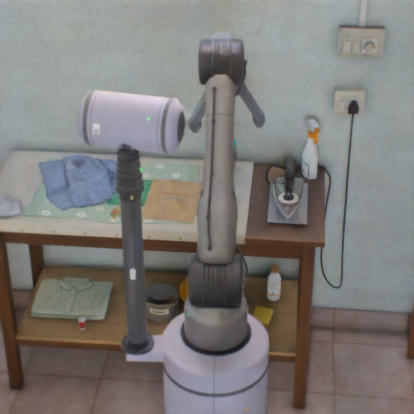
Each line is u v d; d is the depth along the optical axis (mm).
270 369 3968
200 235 2559
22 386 3885
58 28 3574
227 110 2547
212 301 2576
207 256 2553
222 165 2548
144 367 3978
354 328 4175
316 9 3441
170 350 2653
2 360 4017
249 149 3767
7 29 3596
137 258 2501
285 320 3811
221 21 3498
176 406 2691
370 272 4023
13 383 3857
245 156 3786
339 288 4082
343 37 3452
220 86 2540
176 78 3635
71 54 3625
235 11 3473
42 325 3789
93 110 2308
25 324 3794
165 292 3812
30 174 3688
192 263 2570
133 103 2303
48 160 3770
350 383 3902
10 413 3770
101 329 3768
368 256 3981
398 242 3931
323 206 3524
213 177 2549
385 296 4081
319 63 3549
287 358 3673
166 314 3786
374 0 3404
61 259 4140
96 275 4053
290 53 3538
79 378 3927
